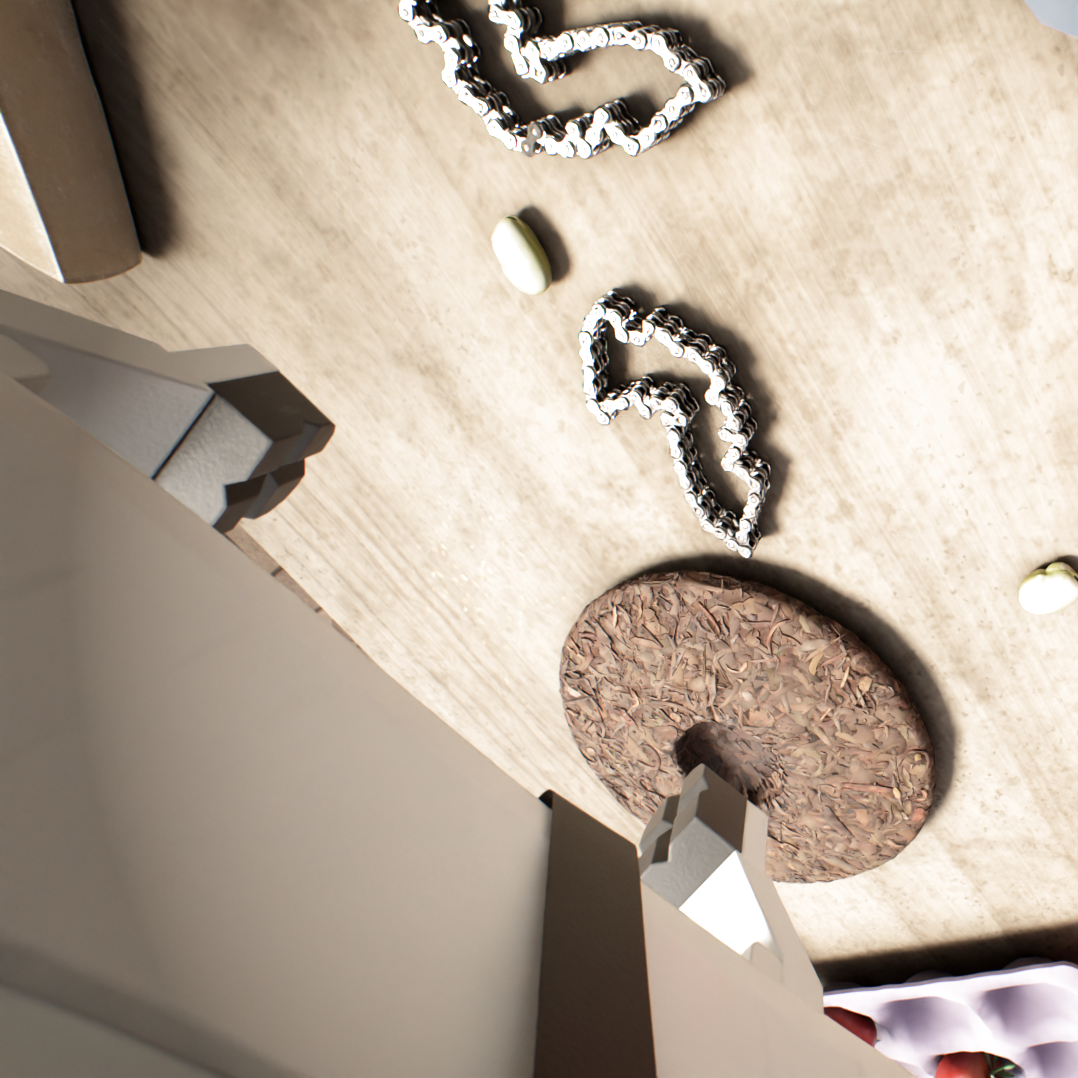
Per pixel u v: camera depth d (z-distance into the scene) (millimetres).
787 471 321
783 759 382
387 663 421
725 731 404
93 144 264
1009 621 351
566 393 311
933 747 401
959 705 383
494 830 73
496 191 267
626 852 87
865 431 307
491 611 386
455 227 276
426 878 63
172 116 263
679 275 280
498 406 318
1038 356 283
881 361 291
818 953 532
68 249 269
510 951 66
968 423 301
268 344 313
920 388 295
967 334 281
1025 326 277
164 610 58
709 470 325
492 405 318
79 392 79
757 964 106
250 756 57
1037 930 484
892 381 295
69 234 267
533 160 260
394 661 419
